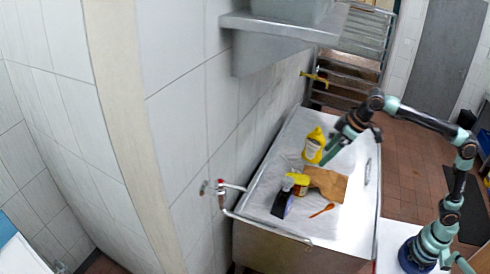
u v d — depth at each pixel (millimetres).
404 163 2535
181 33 455
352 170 1163
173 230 658
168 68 454
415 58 2863
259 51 647
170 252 781
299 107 1631
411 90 3114
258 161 1357
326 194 1029
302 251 902
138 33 354
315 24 527
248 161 1166
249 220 747
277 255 988
